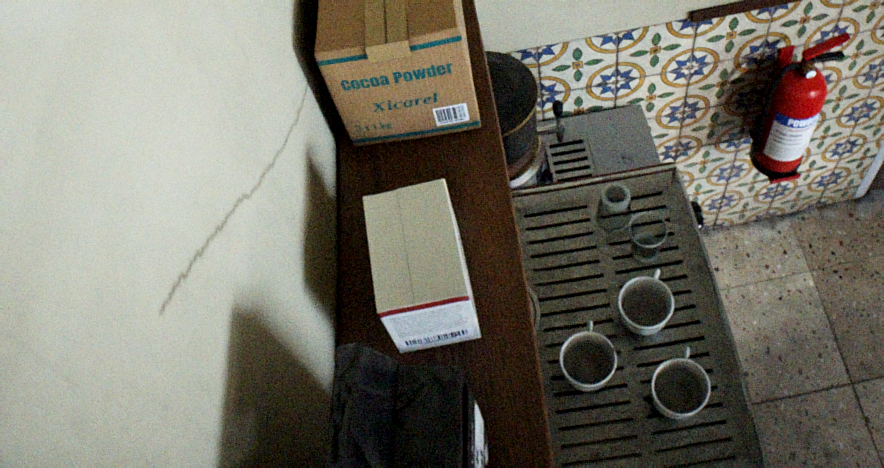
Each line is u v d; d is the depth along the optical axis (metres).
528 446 0.614
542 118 1.896
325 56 0.800
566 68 1.749
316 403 0.643
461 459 0.428
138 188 0.407
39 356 0.288
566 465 0.898
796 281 2.116
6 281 0.280
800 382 1.898
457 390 0.458
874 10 1.572
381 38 0.787
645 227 1.098
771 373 1.951
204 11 0.568
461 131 0.890
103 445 0.315
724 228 2.338
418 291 0.641
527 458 0.606
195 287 0.451
